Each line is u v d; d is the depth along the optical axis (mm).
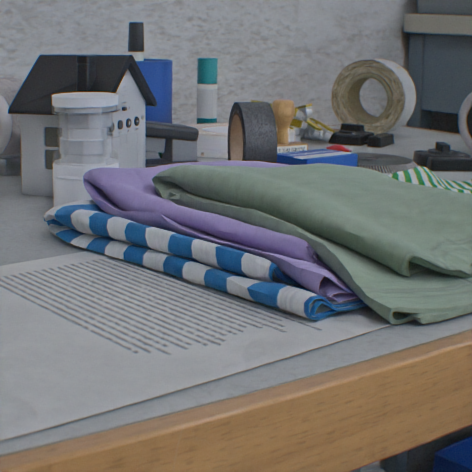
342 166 681
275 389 352
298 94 1322
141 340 402
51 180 735
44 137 730
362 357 389
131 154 769
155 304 455
